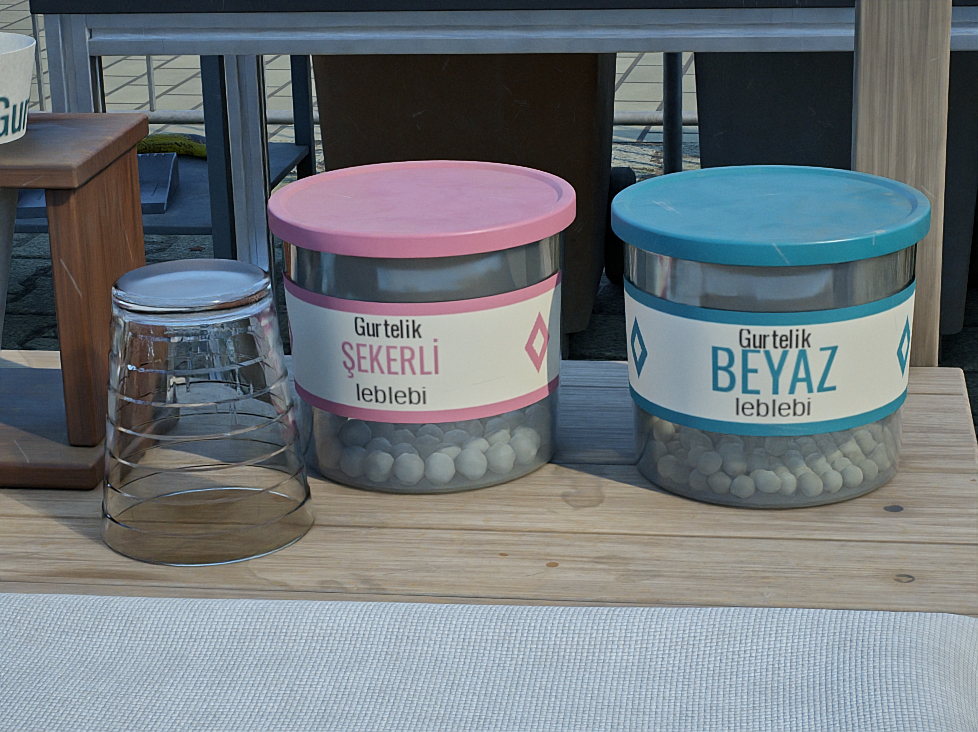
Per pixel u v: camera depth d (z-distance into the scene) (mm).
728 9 2123
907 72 929
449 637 605
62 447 861
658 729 556
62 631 618
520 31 2163
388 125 3229
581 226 3256
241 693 580
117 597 637
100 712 572
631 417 913
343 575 766
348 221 821
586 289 3303
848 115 3160
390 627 611
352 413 830
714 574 758
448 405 822
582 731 555
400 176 888
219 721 567
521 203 840
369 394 824
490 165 896
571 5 2129
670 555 775
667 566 766
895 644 589
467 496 833
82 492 848
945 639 599
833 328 788
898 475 842
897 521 799
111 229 872
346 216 829
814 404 796
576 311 3305
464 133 3220
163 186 3541
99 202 857
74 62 2215
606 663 591
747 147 3203
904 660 581
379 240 796
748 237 784
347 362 823
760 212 818
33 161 823
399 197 855
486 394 825
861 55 929
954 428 890
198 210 3397
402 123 3226
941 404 918
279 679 587
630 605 735
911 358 968
